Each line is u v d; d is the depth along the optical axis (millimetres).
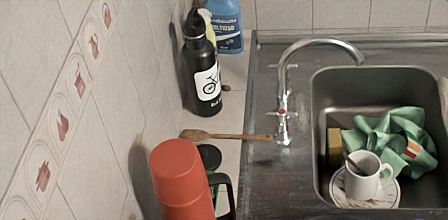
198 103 1274
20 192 554
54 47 634
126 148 894
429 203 1315
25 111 566
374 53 1491
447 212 1123
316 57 1498
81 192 708
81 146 710
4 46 527
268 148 1281
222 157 1220
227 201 1135
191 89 1253
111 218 820
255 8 1493
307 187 1194
